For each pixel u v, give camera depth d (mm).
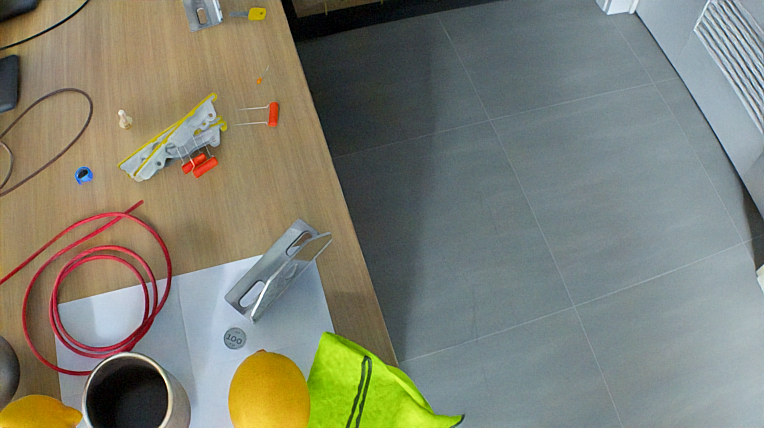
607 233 1741
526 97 1956
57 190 741
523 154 1859
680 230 1743
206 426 614
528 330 1615
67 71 829
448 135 1889
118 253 702
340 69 2004
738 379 1533
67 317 665
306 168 752
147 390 617
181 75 820
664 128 1910
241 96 802
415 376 1564
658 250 1715
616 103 1951
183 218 723
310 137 772
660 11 1990
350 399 622
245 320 667
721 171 1838
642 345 1589
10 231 715
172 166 755
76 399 623
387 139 1882
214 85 811
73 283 685
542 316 1632
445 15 2116
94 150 767
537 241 1731
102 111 795
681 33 1915
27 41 860
